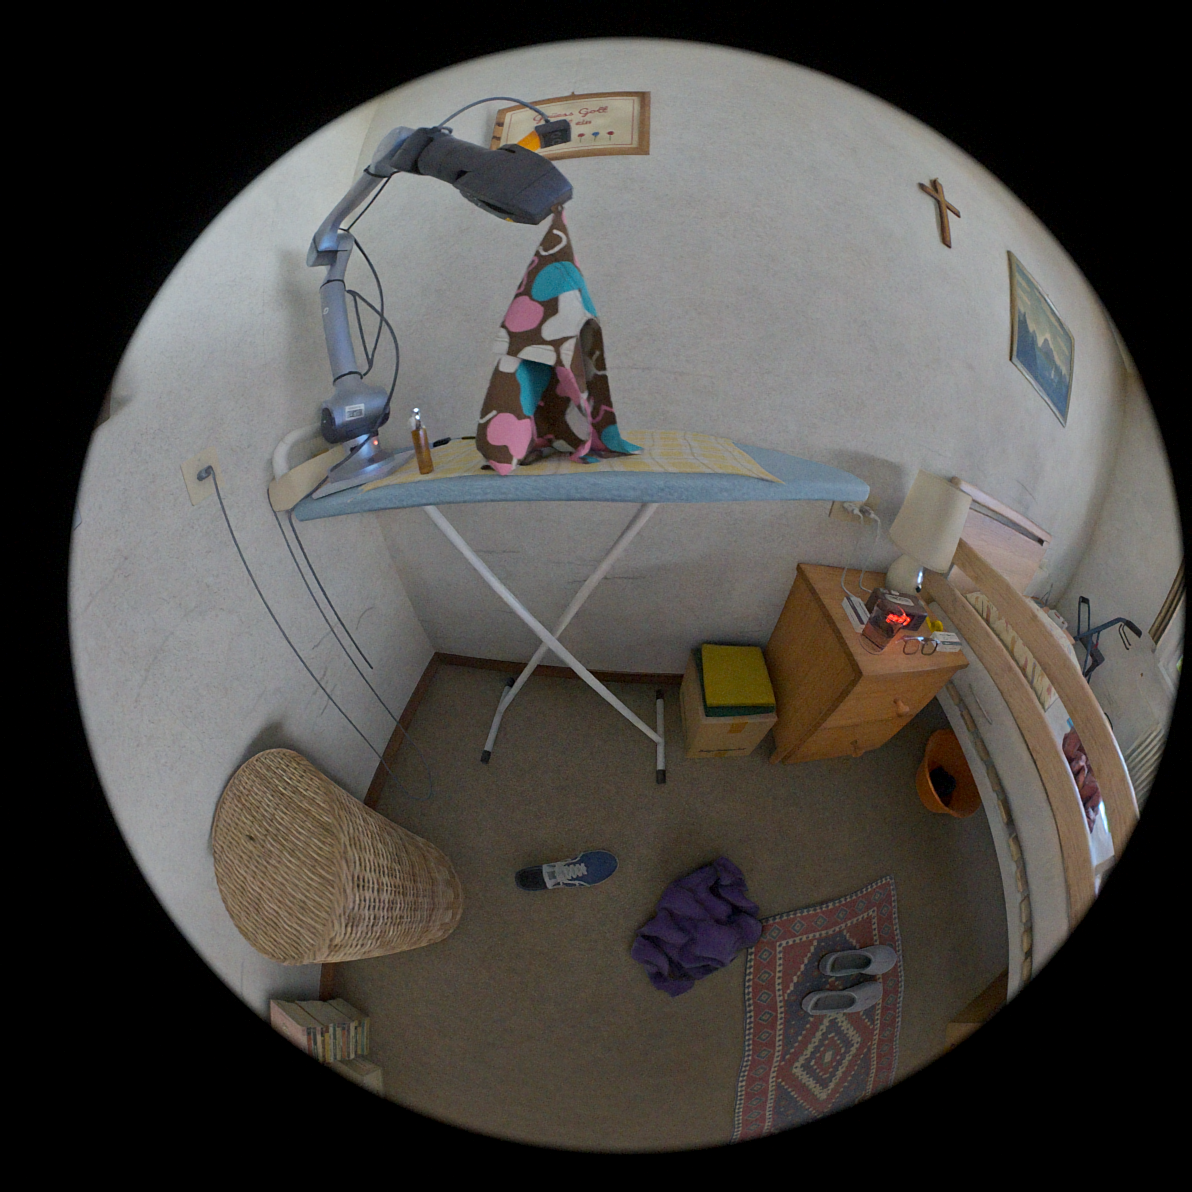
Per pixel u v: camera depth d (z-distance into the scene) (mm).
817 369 472
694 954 392
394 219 211
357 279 298
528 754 882
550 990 323
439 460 390
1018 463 426
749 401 542
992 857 312
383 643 808
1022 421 336
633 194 261
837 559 762
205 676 199
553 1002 293
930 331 323
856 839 604
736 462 369
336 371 256
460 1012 204
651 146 160
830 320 394
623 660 1060
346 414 287
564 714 1009
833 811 697
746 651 874
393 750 789
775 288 375
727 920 450
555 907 523
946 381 389
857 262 280
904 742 837
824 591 661
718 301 415
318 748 487
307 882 148
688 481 301
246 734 277
